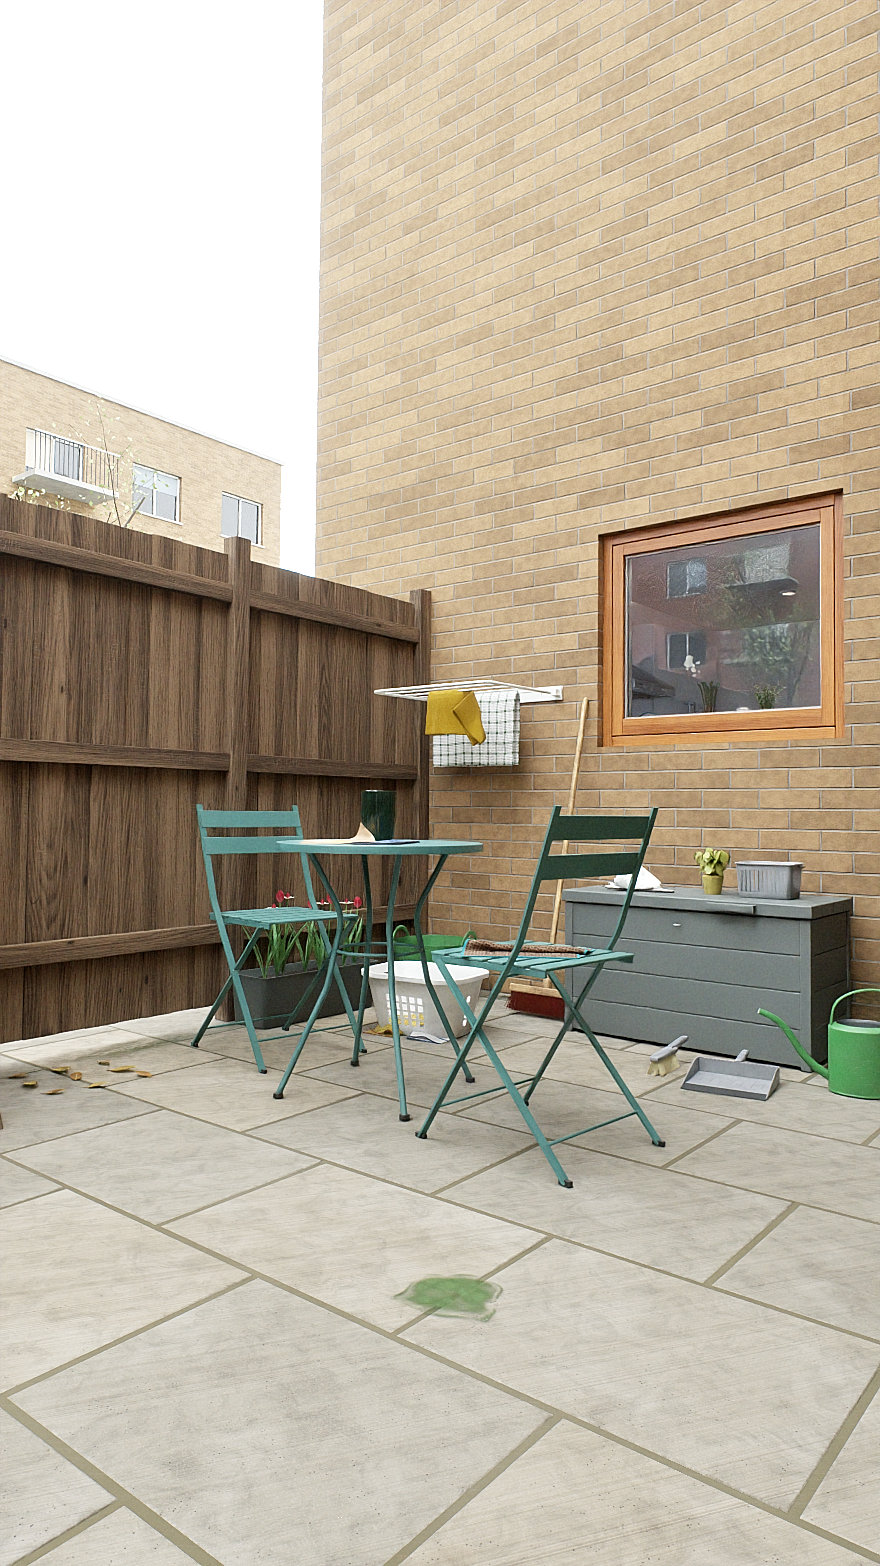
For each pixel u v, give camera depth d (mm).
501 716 4244
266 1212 1960
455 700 4170
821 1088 2888
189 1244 1814
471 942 2426
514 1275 1702
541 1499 1147
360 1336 1500
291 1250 1791
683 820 3843
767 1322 1552
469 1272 1711
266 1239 1836
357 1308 1584
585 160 4238
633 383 4052
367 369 5017
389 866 4507
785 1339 1502
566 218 4289
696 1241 1845
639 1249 1809
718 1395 1356
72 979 3265
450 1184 2119
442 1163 2239
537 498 4332
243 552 3796
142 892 3481
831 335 3551
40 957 3135
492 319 4524
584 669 4149
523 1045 3385
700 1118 2589
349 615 4267
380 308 4975
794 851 3568
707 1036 3271
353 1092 2793
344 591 4294
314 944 3805
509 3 4529
